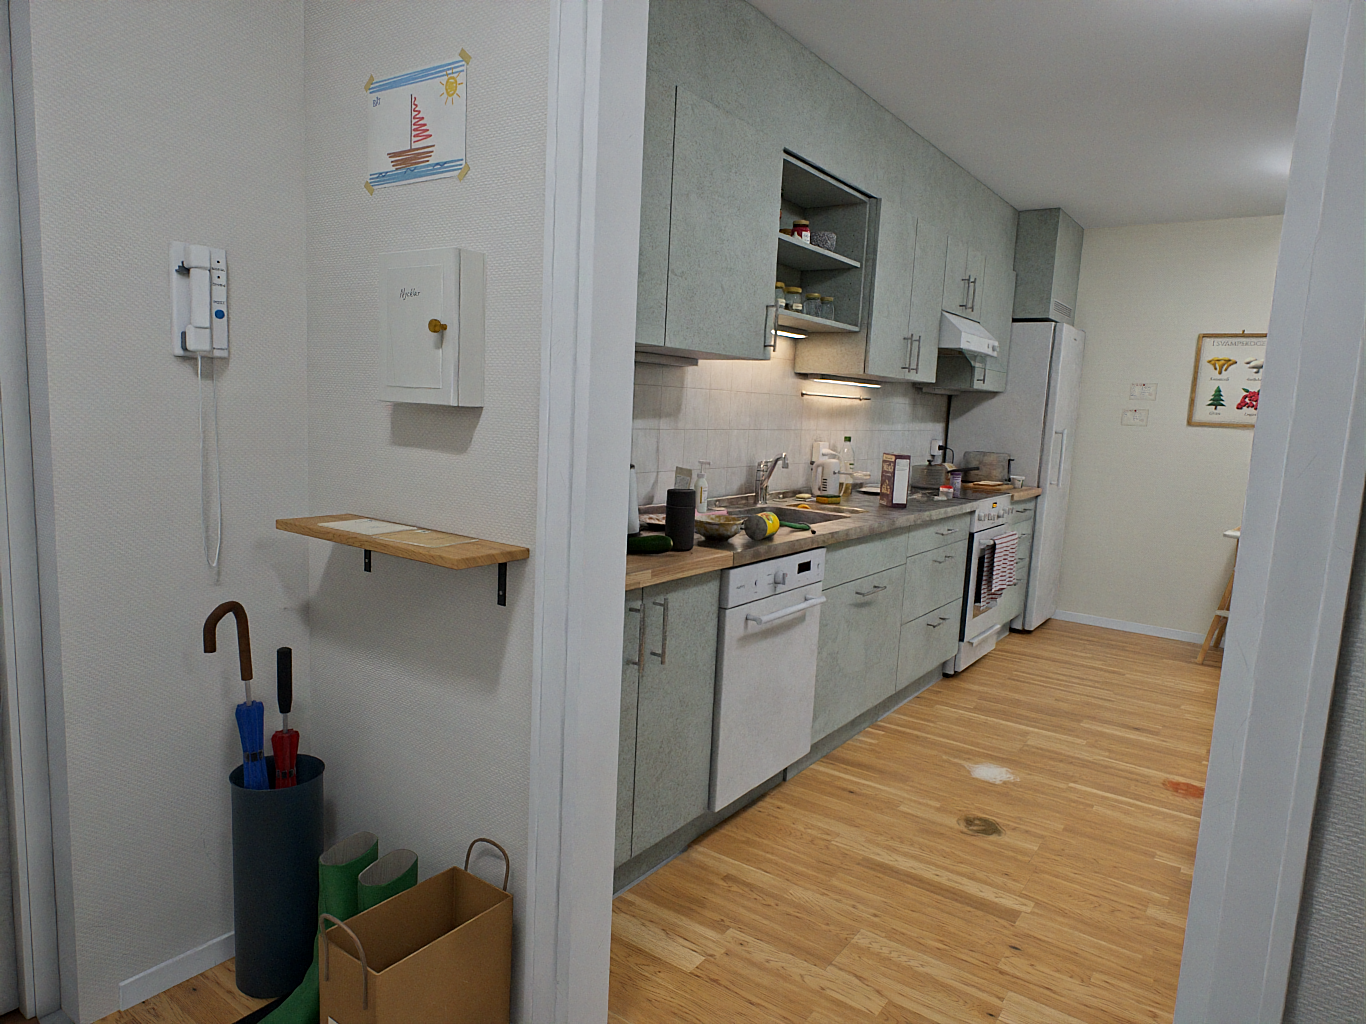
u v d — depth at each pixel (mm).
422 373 1601
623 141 1468
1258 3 2467
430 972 1486
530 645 1606
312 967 1769
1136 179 4299
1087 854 2628
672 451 3112
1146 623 5428
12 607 1633
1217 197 4560
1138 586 5437
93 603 1661
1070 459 5501
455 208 1628
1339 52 861
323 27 1818
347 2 1765
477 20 1554
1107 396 5452
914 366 3974
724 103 2573
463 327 1565
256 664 1942
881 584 3352
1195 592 5258
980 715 3805
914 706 3880
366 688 1922
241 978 1847
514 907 1692
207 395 1787
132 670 1732
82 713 1668
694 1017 1848
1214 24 2609
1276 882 939
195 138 1711
